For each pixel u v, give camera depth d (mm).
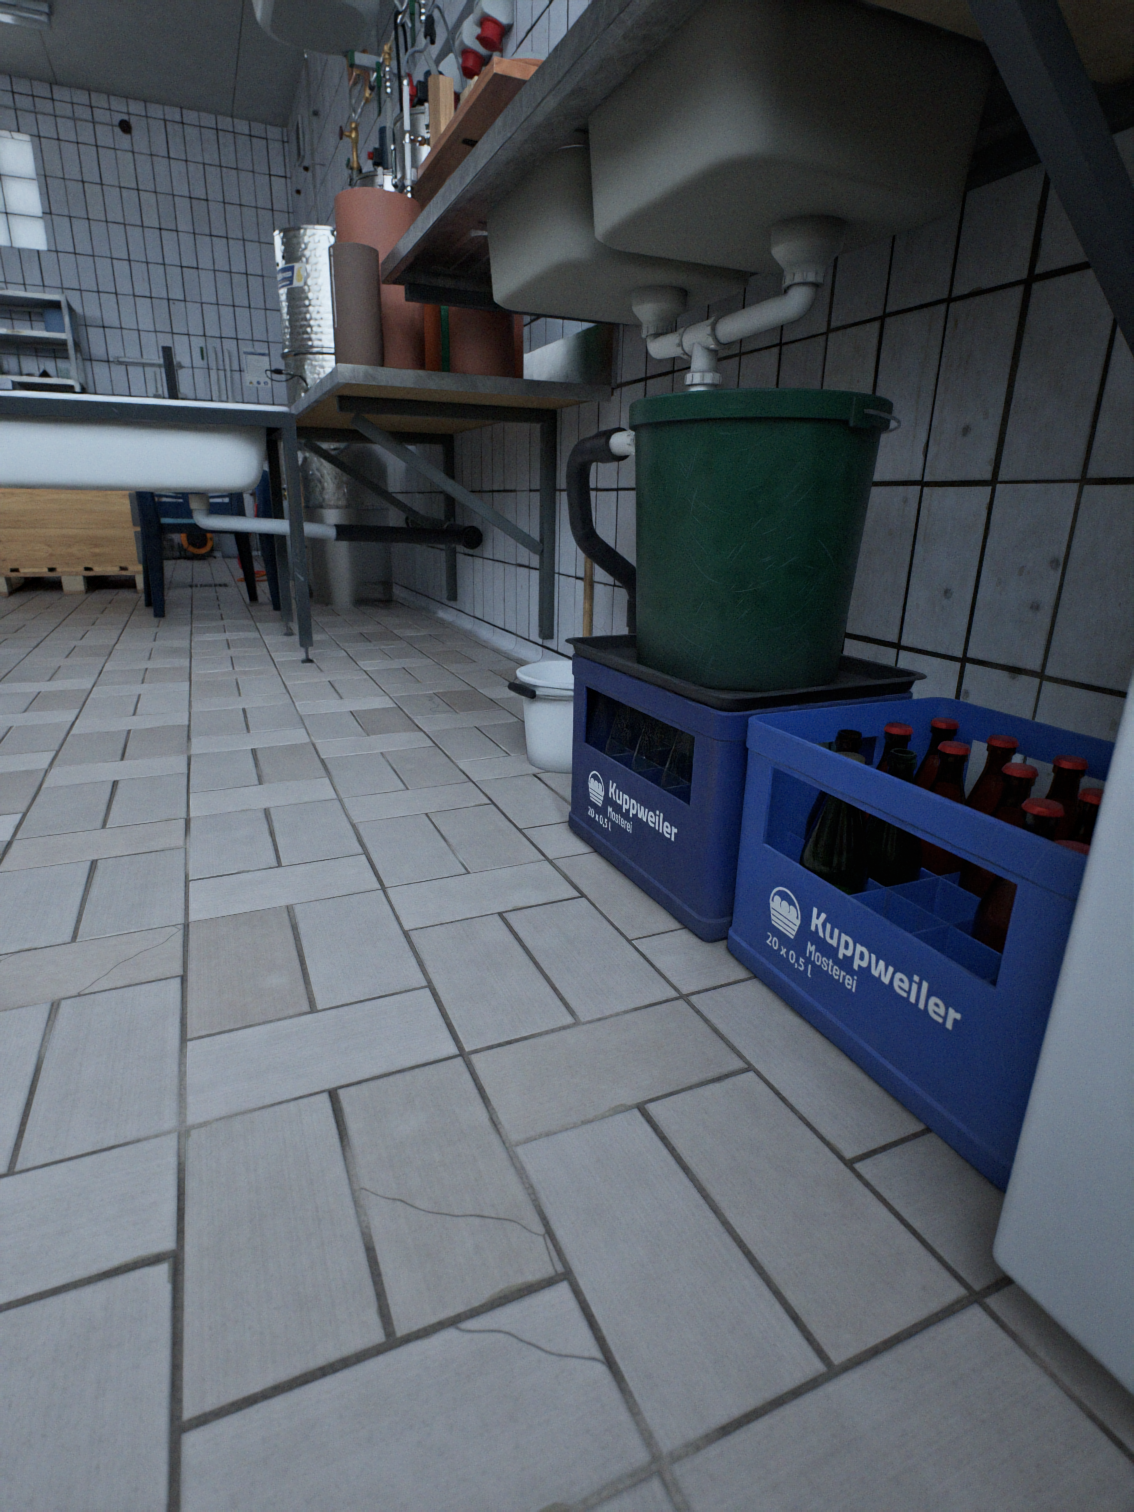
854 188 879
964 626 1166
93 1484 428
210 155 6288
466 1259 560
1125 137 902
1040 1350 506
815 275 996
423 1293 536
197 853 1190
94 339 6325
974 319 1098
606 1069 751
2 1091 710
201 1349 498
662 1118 692
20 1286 535
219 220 6433
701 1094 721
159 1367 487
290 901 1053
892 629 1289
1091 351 962
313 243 3511
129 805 1369
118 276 6273
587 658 1155
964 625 1166
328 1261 557
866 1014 732
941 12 758
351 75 3501
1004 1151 607
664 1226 589
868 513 1309
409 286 1704
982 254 1076
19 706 1994
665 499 935
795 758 783
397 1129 675
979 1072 621
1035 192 1002
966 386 1120
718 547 909
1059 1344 510
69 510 4112
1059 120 609
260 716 1940
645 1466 443
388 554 4112
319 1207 599
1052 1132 464
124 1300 527
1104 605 980
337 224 1828
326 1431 455
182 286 6459
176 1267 552
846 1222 594
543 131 1067
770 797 903
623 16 757
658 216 976
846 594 969
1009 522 1083
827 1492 431
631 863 1101
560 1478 435
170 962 911
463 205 1251
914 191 894
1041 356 1018
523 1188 619
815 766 757
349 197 1780
